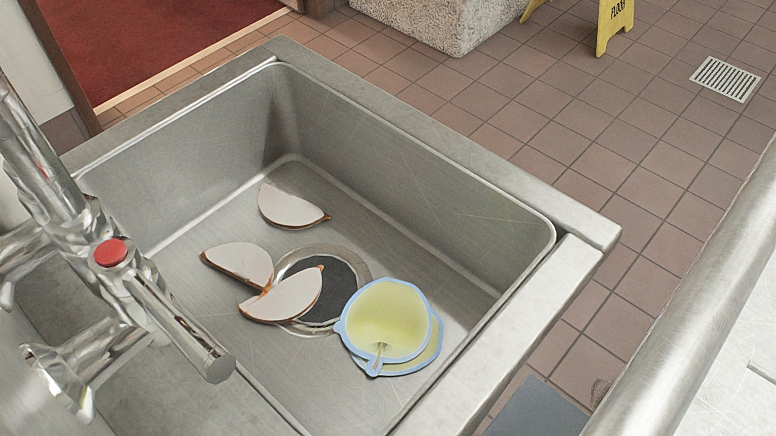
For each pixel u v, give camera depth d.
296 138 0.657
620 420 0.282
